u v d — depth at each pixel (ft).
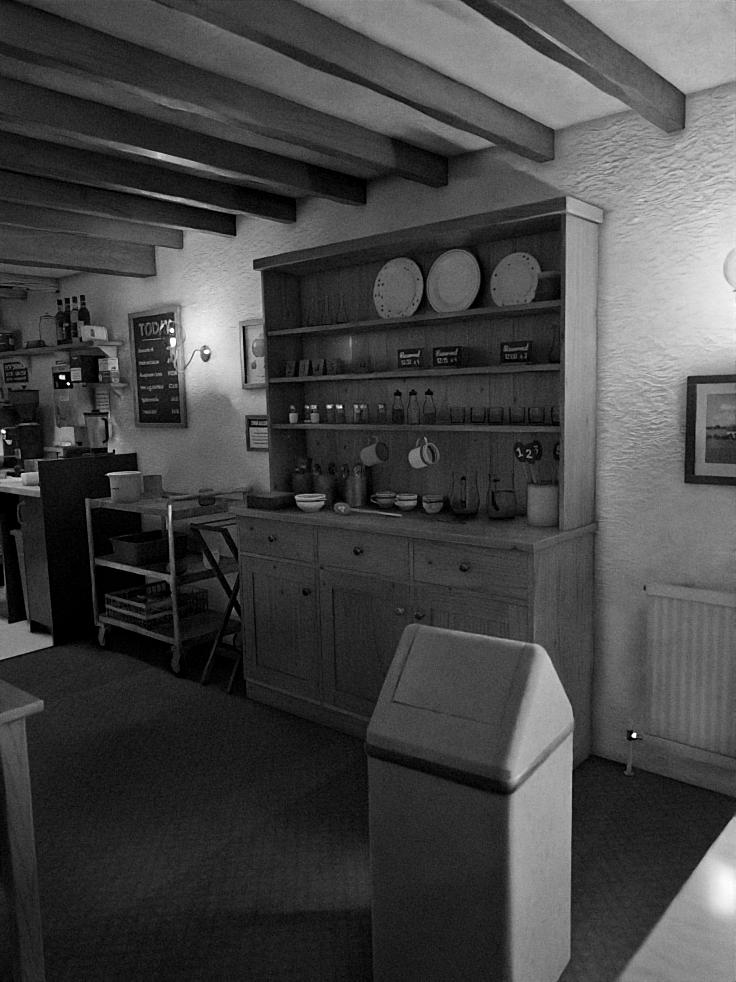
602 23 6.449
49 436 17.950
